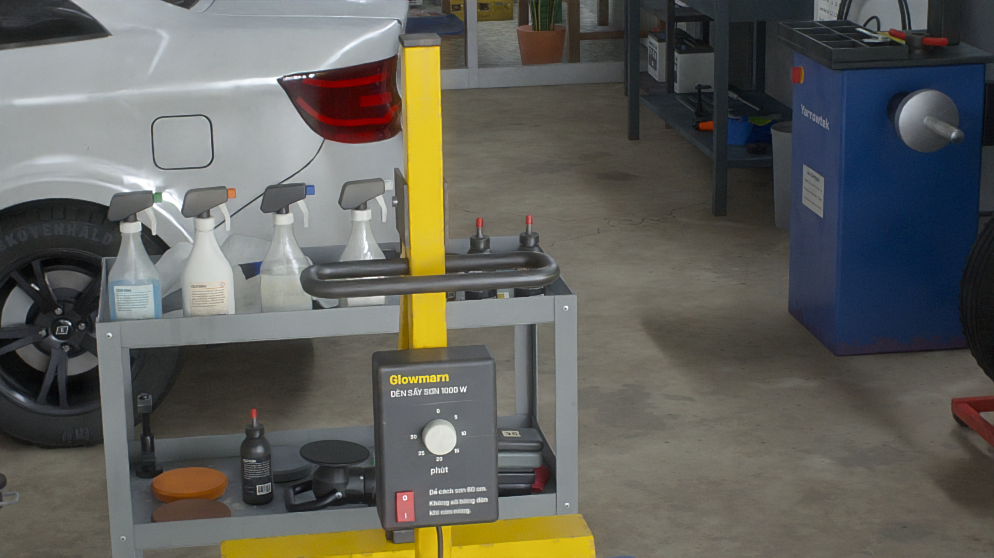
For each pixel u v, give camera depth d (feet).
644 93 33.103
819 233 19.765
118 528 11.384
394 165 17.763
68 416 17.369
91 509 16.107
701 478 16.532
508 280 8.272
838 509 15.846
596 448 17.244
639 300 21.533
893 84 18.901
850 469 16.670
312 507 11.676
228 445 12.818
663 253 23.372
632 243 23.833
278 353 19.959
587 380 18.995
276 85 17.008
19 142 16.716
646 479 16.531
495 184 26.923
